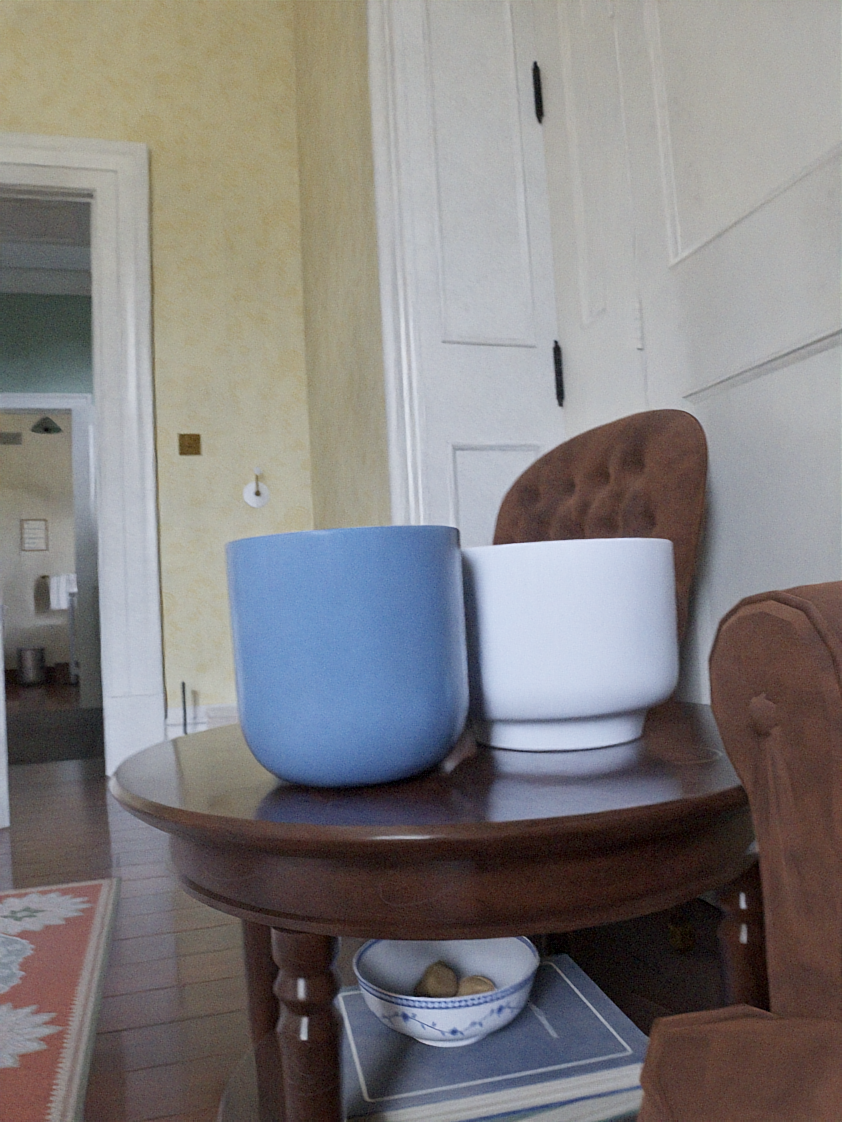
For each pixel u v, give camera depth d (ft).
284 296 10.875
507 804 1.488
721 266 4.515
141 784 1.828
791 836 1.209
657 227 5.086
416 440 6.071
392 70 6.384
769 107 4.131
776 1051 1.062
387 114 6.464
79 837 7.141
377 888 1.515
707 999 3.709
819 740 1.151
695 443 4.107
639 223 5.277
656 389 5.181
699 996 3.743
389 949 2.391
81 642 17.724
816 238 3.832
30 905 5.378
